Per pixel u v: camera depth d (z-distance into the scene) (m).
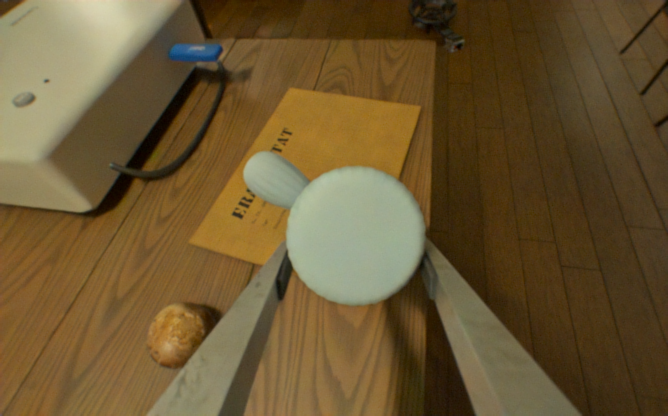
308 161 0.368
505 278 1.304
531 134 1.715
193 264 0.313
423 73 0.444
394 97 0.421
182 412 0.072
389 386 0.241
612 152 1.602
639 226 1.375
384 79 0.444
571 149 1.635
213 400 0.075
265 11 2.744
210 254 0.317
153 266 0.315
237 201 0.346
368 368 0.249
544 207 1.467
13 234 0.353
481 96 1.914
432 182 1.600
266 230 0.322
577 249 1.344
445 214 1.493
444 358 1.165
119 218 0.352
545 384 0.075
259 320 0.103
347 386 0.243
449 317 0.107
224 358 0.087
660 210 1.407
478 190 1.550
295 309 0.279
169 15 0.412
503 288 1.283
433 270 0.127
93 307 0.297
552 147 1.653
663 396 1.046
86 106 0.318
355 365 0.251
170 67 0.419
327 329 0.268
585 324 1.184
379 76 0.449
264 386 0.249
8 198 0.338
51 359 0.275
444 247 1.403
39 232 0.351
